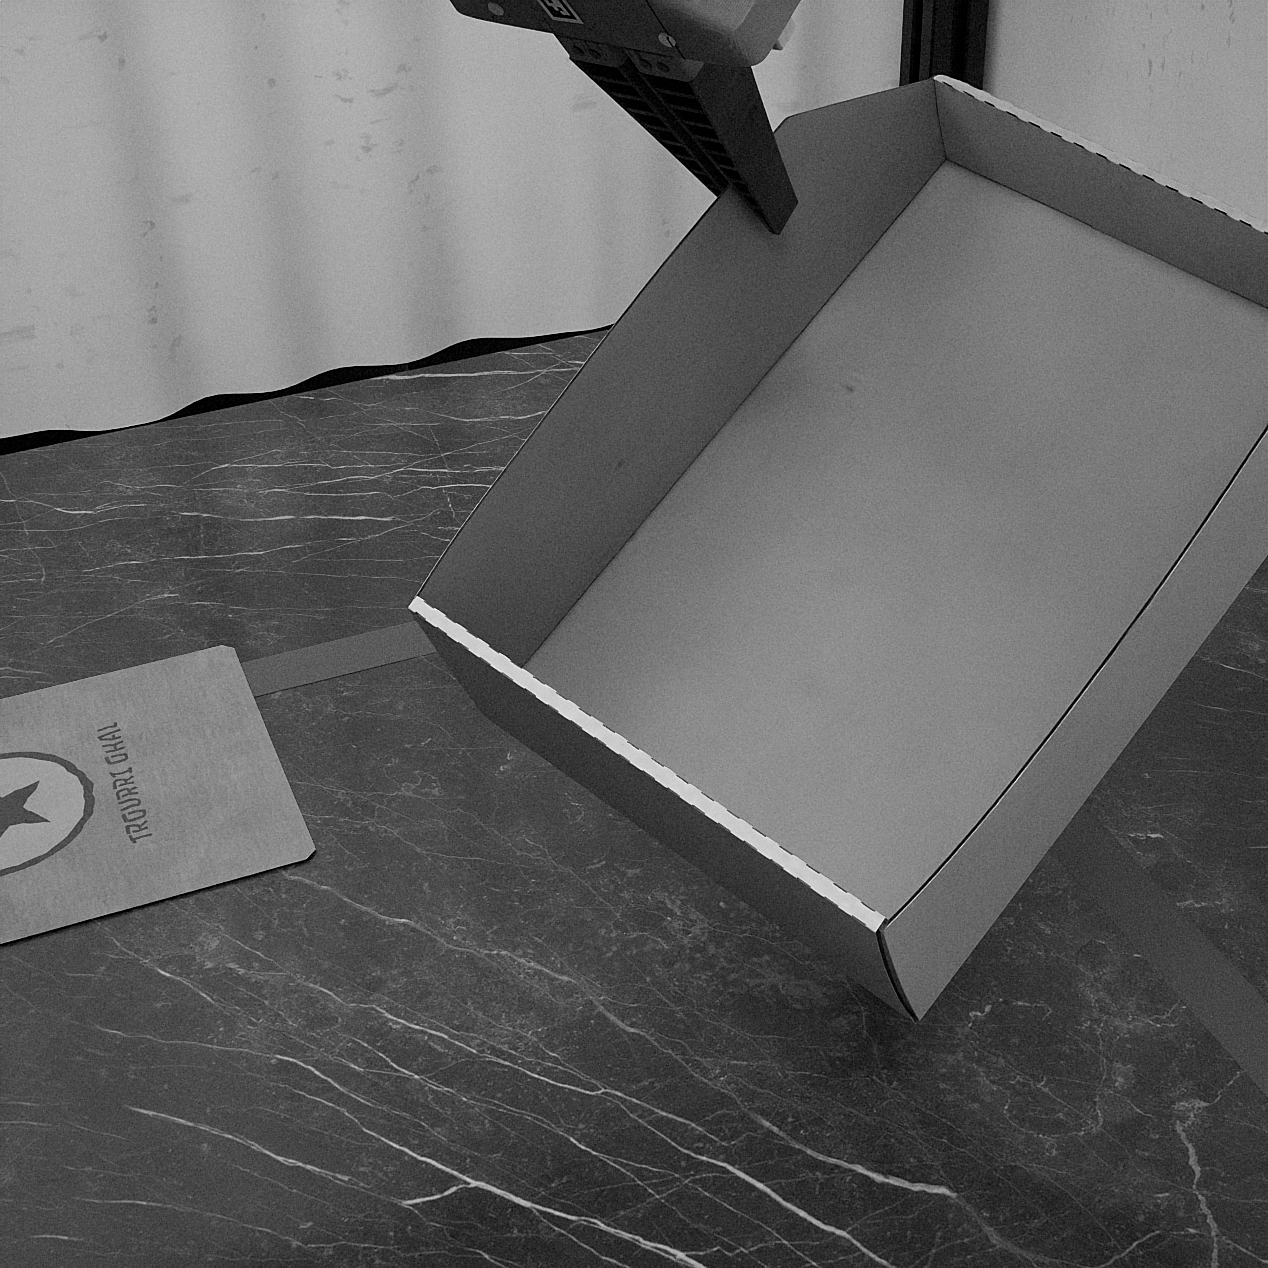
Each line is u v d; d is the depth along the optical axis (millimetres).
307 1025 783
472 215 1220
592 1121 740
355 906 839
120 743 932
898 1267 683
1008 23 1215
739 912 831
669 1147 729
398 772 912
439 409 1194
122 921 834
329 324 1222
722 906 834
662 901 837
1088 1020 776
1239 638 983
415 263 1211
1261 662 966
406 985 800
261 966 810
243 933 827
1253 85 1014
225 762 918
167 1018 787
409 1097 751
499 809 889
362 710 951
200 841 873
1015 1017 778
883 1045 768
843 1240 693
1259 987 787
